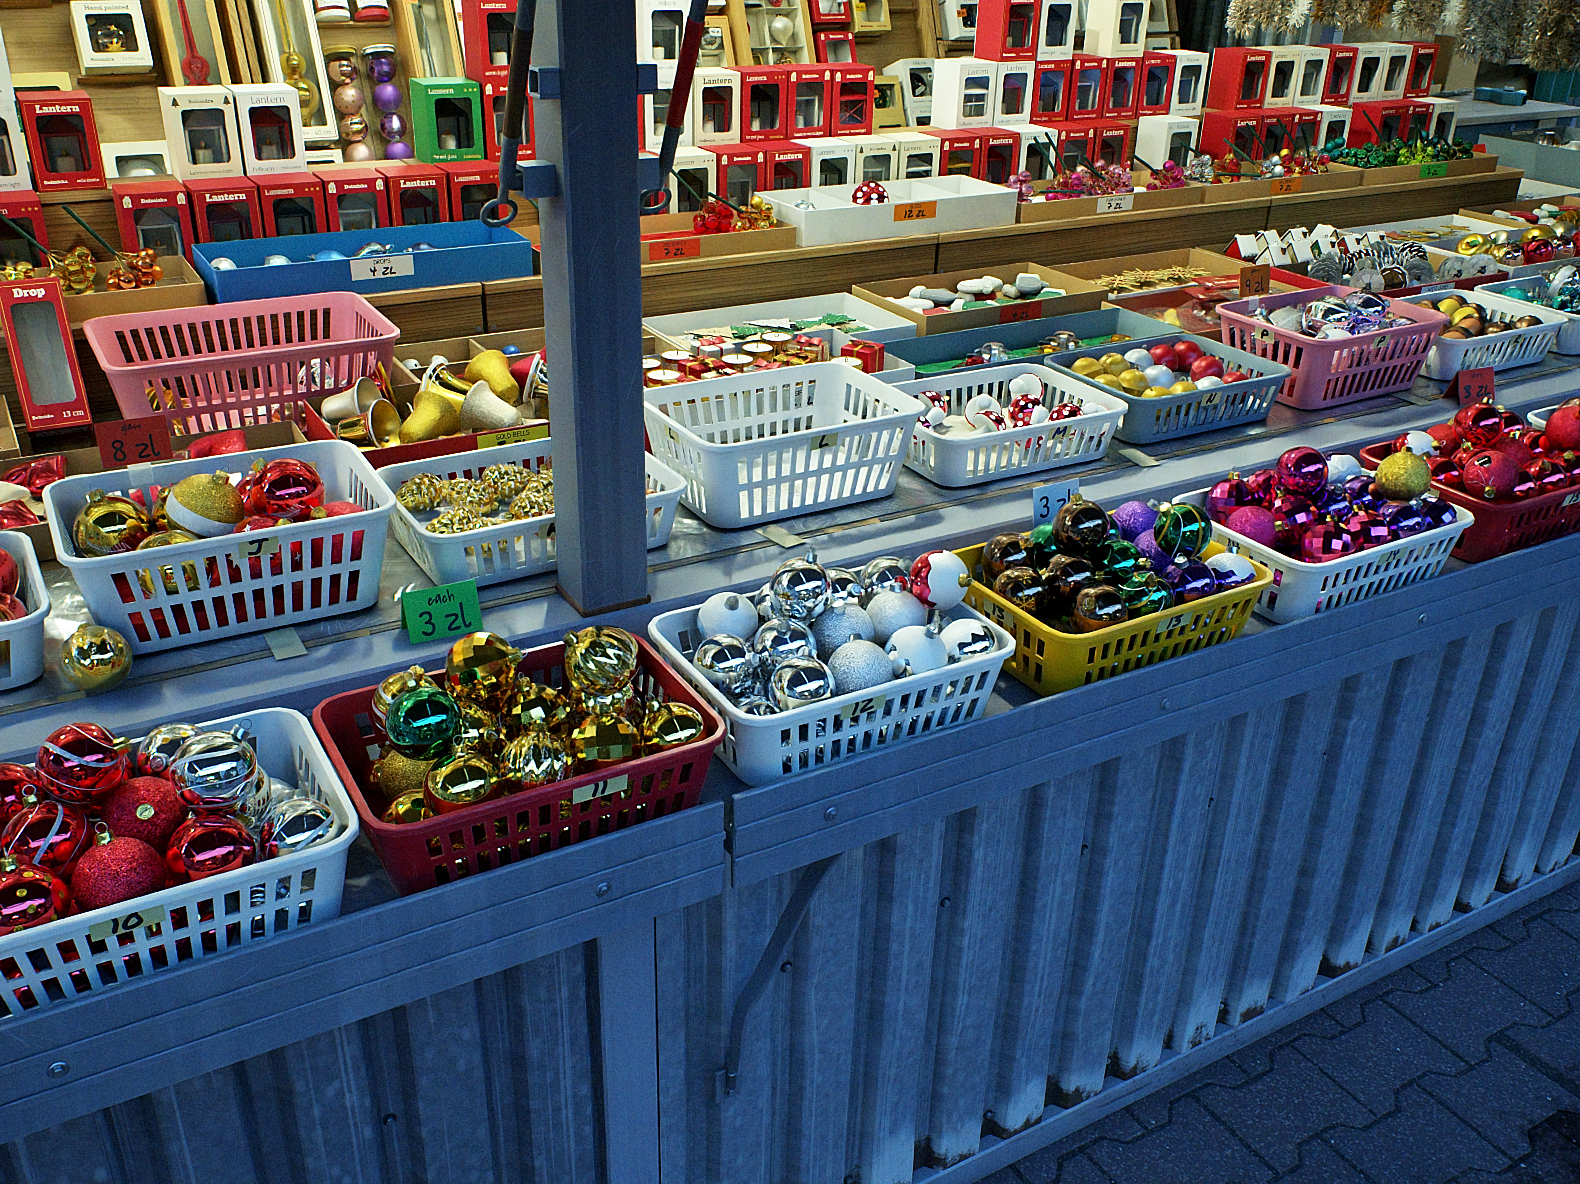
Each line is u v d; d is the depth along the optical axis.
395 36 3.088
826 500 1.388
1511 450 1.488
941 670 1.061
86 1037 0.791
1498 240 2.276
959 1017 1.685
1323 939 2.070
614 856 0.937
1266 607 1.309
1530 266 2.210
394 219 1.839
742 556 1.299
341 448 1.263
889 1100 1.683
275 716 0.984
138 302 1.582
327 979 0.859
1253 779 1.802
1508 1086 2.022
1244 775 1.788
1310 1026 2.117
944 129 2.337
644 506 1.167
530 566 1.237
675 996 1.418
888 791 1.050
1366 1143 1.920
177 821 0.869
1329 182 2.480
